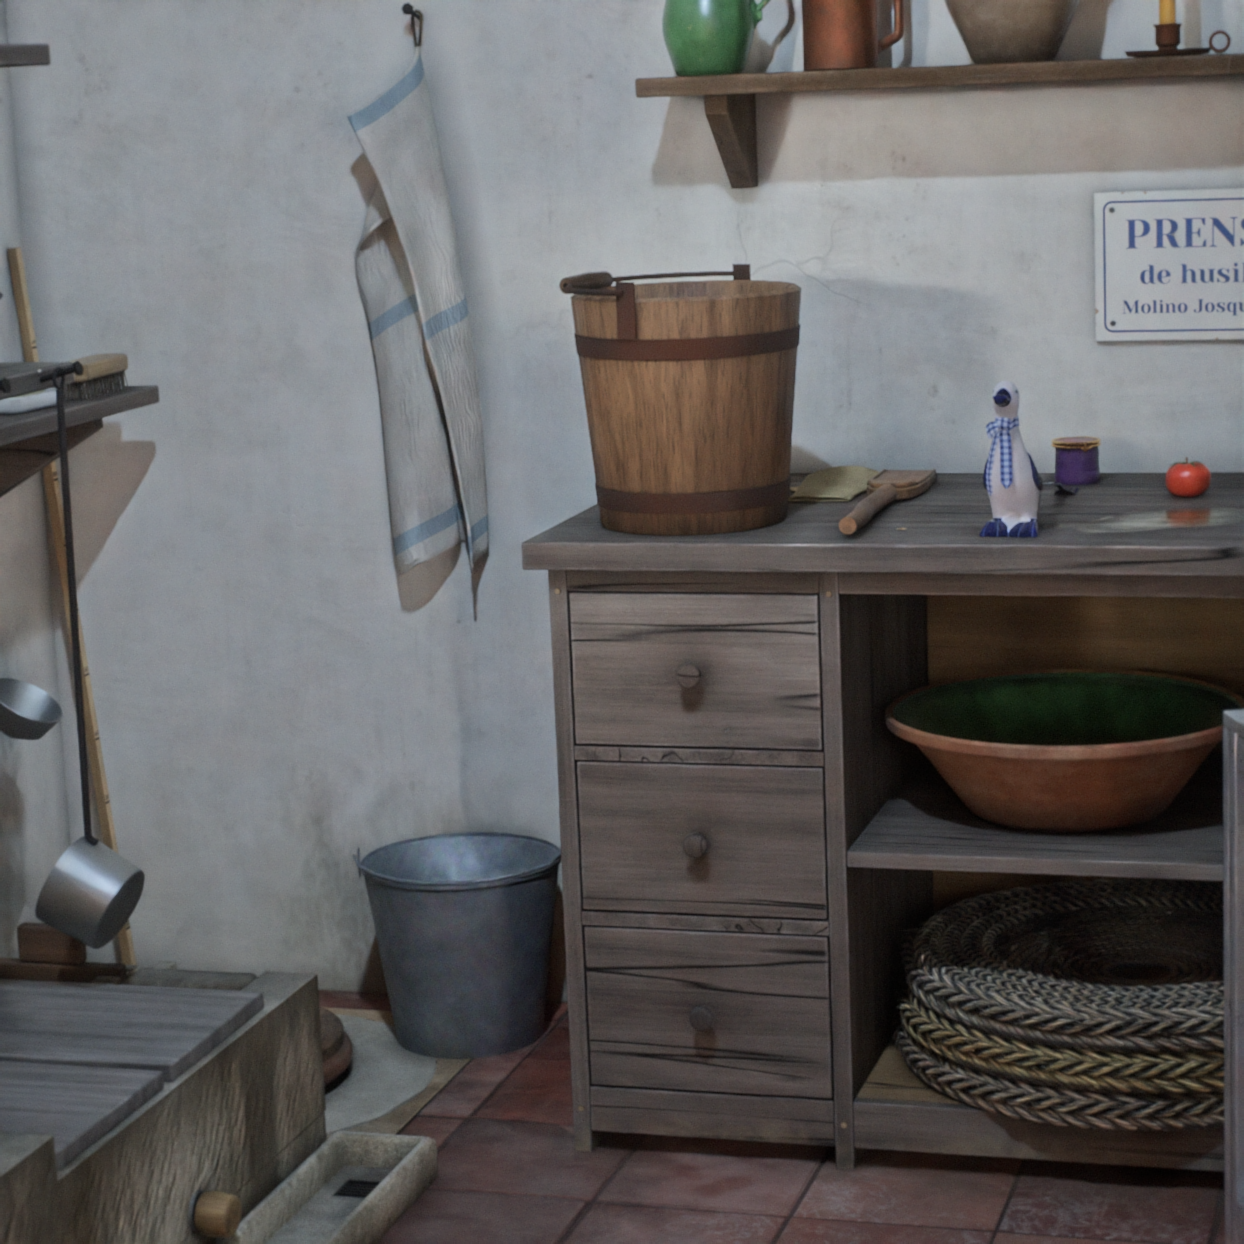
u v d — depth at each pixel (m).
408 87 4.084
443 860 4.324
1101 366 3.970
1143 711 3.859
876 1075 3.733
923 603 4.057
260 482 4.350
